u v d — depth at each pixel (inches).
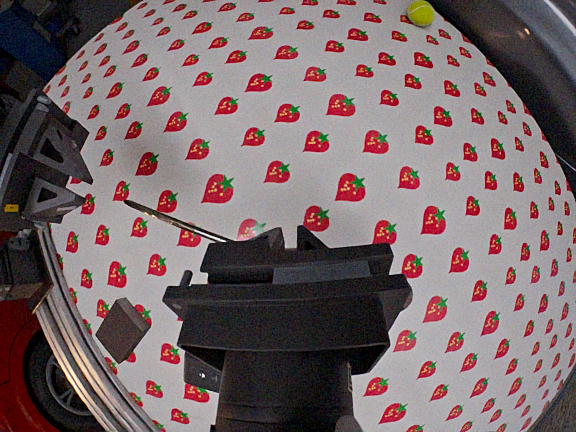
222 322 3.12
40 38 32.56
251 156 12.95
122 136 13.42
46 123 3.50
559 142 13.57
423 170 12.69
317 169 12.78
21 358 16.44
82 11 56.52
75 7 58.68
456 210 12.34
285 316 3.10
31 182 3.81
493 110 13.32
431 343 11.31
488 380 10.60
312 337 2.80
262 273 4.07
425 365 11.11
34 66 38.16
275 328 2.97
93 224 12.62
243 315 3.18
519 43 11.42
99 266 12.24
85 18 54.72
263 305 3.28
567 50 7.32
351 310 3.02
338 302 3.15
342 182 12.66
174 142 13.20
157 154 13.13
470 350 11.08
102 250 12.38
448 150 12.86
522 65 12.79
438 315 11.53
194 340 2.91
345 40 14.12
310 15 14.58
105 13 53.56
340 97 13.39
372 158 12.82
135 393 11.01
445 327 11.41
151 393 11.05
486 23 12.96
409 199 12.48
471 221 12.23
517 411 9.71
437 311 11.57
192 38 14.50
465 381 10.74
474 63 13.99
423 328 11.46
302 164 12.83
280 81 13.62
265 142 13.05
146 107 13.67
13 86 52.90
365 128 13.08
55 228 12.66
